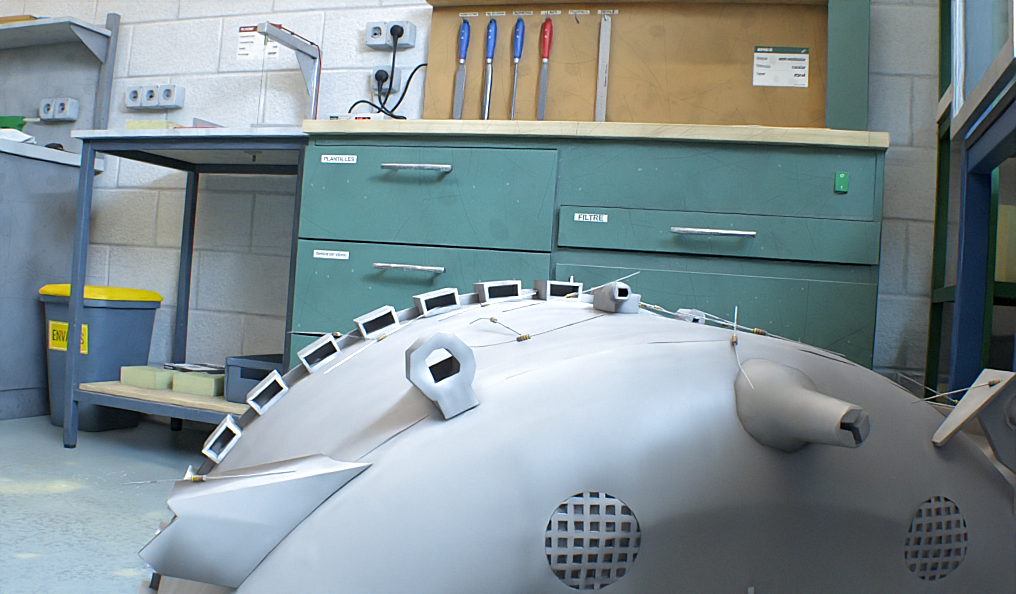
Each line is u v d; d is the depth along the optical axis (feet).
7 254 9.341
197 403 8.055
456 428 1.167
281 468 1.203
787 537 1.168
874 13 8.185
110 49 10.523
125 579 4.977
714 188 6.364
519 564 1.078
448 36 9.278
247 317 10.036
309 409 1.609
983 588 1.253
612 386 1.195
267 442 1.618
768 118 8.328
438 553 1.075
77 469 7.571
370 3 9.707
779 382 1.166
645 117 8.666
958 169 7.938
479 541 1.081
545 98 8.857
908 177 8.072
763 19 8.358
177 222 10.355
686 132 6.333
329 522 1.116
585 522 1.101
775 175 6.242
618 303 1.684
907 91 8.088
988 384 1.317
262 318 9.982
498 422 1.161
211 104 10.268
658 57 8.643
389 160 7.027
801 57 8.247
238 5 10.211
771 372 1.180
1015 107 3.897
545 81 8.865
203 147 8.008
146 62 10.579
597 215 6.541
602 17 8.751
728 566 1.148
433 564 1.071
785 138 6.132
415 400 1.274
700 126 6.305
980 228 5.187
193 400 8.130
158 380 8.650
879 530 1.202
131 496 6.887
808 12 8.235
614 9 8.780
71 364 8.392
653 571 1.122
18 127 10.454
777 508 1.160
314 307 7.180
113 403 8.237
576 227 6.585
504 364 1.280
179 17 10.458
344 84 9.765
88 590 4.710
